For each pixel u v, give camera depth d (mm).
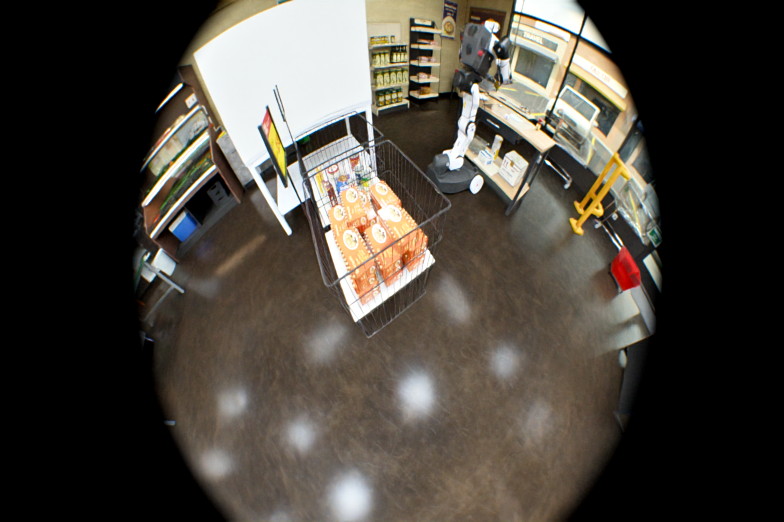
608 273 1323
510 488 621
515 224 1685
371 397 991
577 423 700
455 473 738
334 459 784
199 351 966
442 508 630
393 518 611
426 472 757
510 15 1723
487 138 2713
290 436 817
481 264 1448
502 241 1570
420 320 1236
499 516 537
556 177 2313
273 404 903
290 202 1540
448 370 1063
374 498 676
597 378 812
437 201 1820
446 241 1568
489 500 611
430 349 1137
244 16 910
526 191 1754
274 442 775
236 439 709
